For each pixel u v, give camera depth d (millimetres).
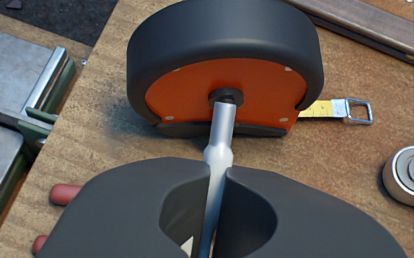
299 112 409
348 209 132
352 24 468
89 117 436
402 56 474
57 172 417
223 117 166
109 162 423
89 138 429
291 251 106
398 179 414
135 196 119
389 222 424
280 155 437
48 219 404
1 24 803
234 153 434
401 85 470
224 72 353
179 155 430
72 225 103
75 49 798
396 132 453
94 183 123
